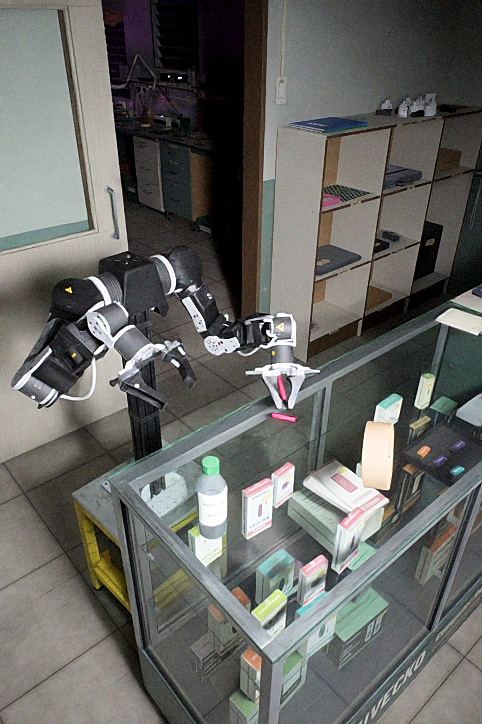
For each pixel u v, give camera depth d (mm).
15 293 2167
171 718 1455
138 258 1291
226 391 2962
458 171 3469
